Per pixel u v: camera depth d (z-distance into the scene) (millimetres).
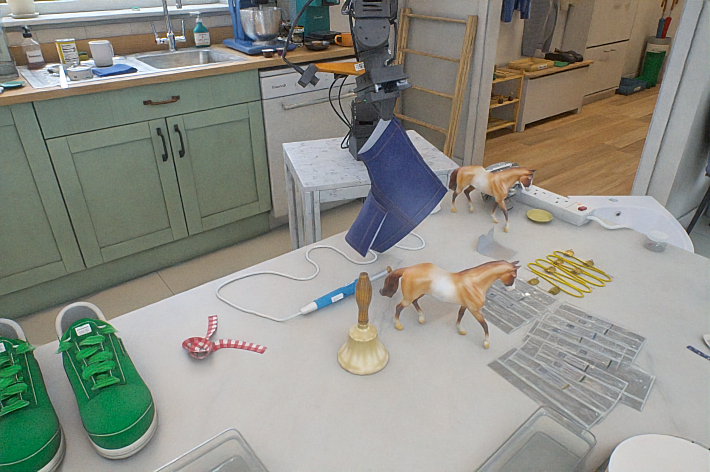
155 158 2147
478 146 3288
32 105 1797
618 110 4728
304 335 850
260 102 2342
